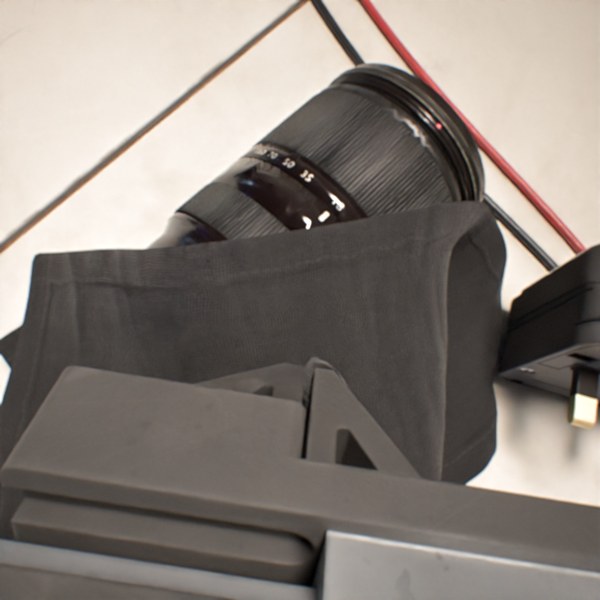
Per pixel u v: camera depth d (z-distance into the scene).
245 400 0.073
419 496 0.065
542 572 0.062
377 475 0.066
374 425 0.108
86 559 0.062
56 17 0.242
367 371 0.163
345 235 0.154
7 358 0.199
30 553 0.061
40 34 0.239
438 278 0.177
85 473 0.061
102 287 0.174
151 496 0.062
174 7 0.250
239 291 0.144
